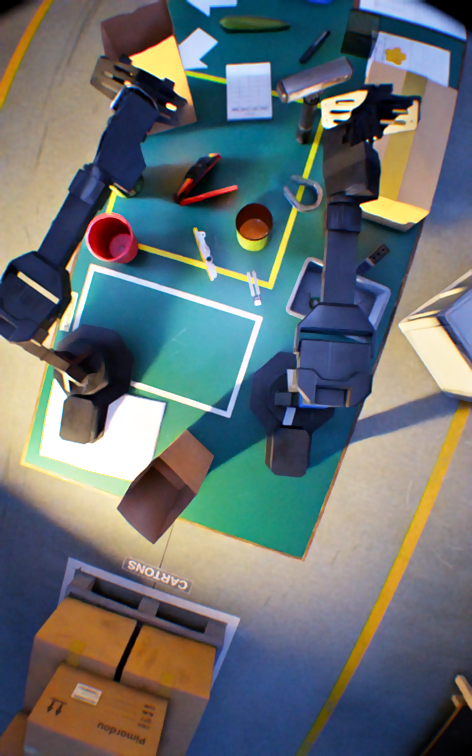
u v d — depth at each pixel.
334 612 1.748
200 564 1.778
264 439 0.940
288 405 0.738
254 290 0.909
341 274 0.486
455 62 0.812
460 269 1.561
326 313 0.483
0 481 1.825
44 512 1.820
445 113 0.708
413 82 0.704
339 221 0.481
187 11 0.854
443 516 1.664
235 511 0.963
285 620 1.771
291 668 1.794
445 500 1.657
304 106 0.725
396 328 1.608
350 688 1.781
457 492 1.649
